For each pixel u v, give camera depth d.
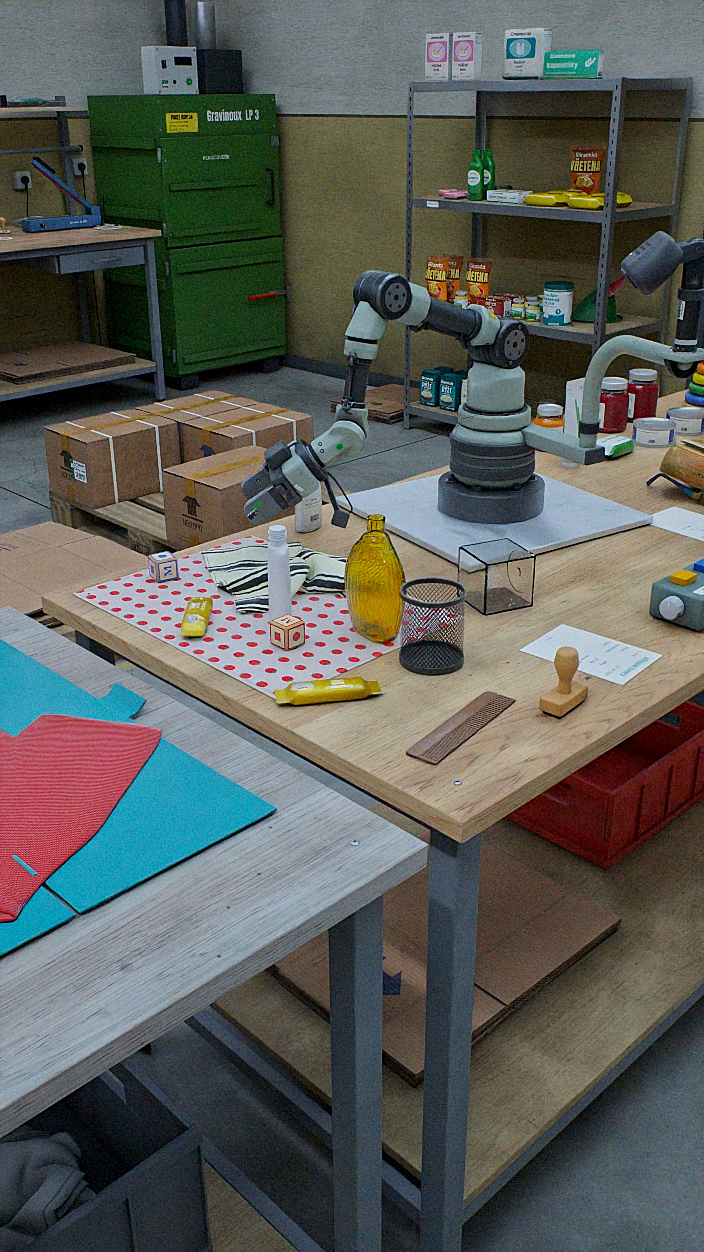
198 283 6.238
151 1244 1.328
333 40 5.933
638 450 2.288
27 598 3.274
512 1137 1.569
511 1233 1.679
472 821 1.145
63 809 1.138
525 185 5.365
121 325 6.589
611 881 2.073
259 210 6.393
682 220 4.859
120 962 0.954
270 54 6.283
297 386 6.498
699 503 1.994
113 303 6.580
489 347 1.794
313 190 6.361
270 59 6.295
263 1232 1.441
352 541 1.840
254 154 6.257
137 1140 1.446
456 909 1.233
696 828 2.219
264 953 0.976
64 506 4.324
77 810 1.137
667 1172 1.771
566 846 2.143
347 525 1.908
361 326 1.632
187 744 1.272
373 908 1.123
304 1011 1.787
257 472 1.755
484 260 5.234
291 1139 1.833
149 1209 1.306
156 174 5.942
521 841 2.185
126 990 0.925
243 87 6.512
